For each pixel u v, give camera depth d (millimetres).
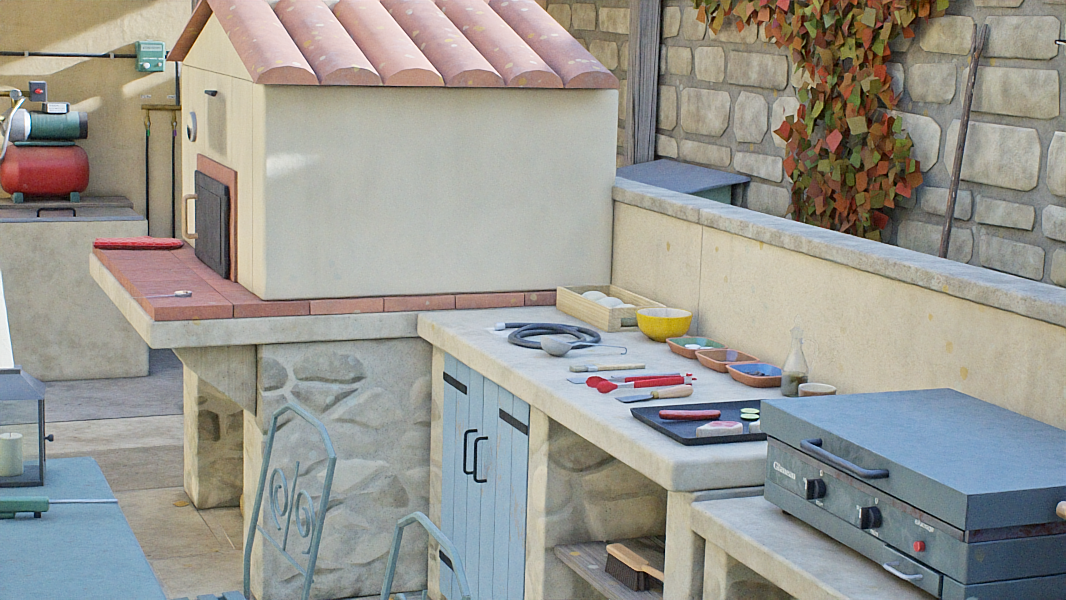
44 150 8076
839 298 4008
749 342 4424
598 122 5110
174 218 8571
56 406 7316
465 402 4722
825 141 6413
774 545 3144
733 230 4452
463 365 4727
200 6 5340
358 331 4919
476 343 4524
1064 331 3264
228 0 5092
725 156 7283
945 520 2777
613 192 5154
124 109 8412
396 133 4879
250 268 4951
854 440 3039
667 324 4569
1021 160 5436
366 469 5025
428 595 5134
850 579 2969
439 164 4944
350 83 4719
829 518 3139
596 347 4521
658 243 4909
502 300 5073
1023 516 2770
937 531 2822
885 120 5997
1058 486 2787
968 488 2753
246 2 5068
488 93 4962
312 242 4841
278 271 4819
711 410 3751
